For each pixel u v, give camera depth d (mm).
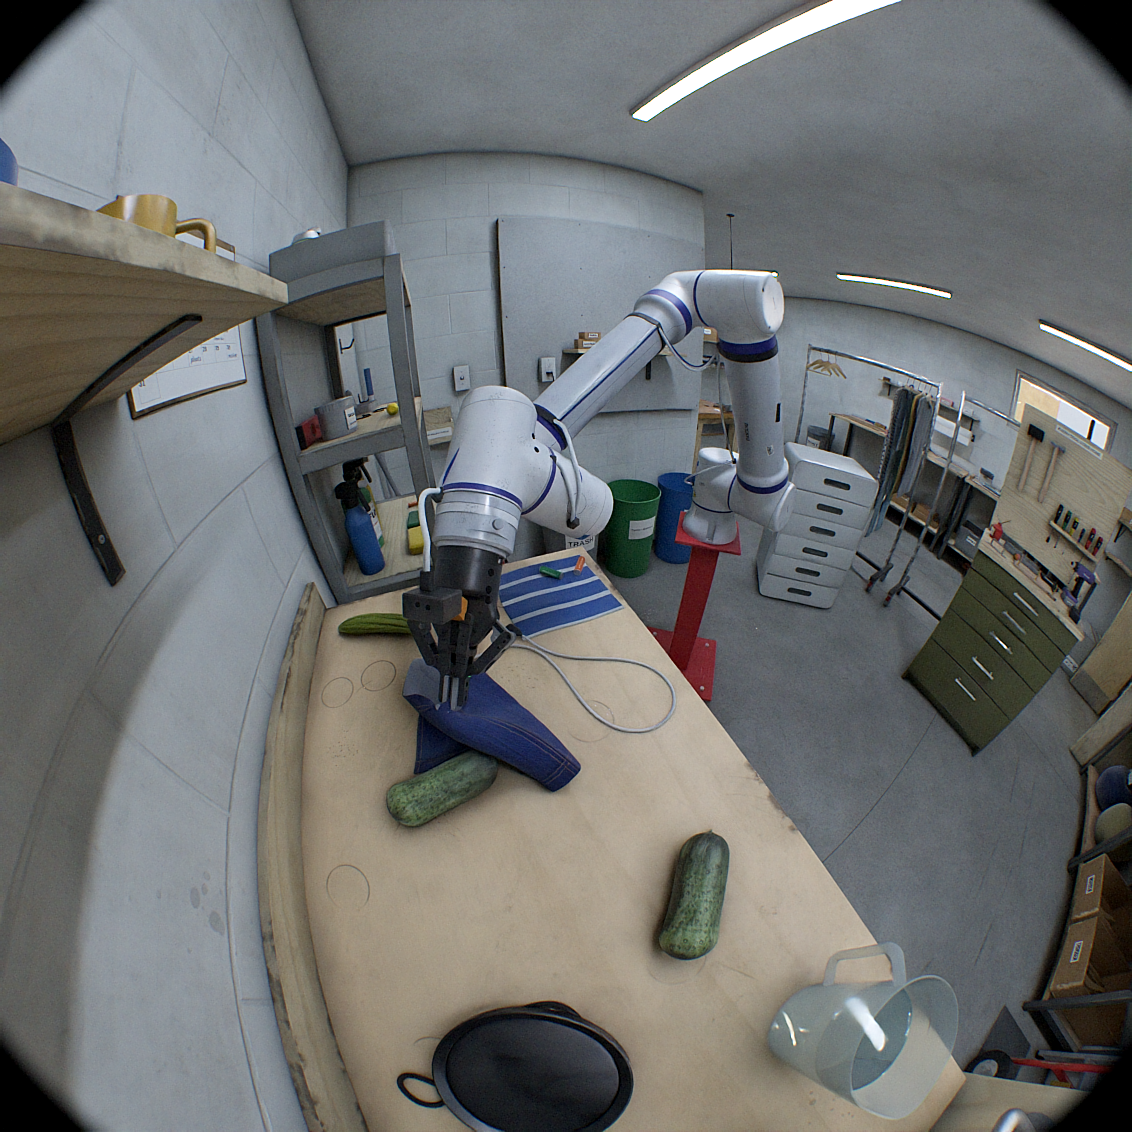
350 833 292
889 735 1081
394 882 253
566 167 989
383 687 482
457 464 361
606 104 507
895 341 2323
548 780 356
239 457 372
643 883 265
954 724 958
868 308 2445
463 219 1045
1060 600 418
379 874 257
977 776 683
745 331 537
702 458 1035
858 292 2128
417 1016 121
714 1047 85
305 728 404
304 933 160
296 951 130
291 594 513
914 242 712
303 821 288
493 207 1049
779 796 1011
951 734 939
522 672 514
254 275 108
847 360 3096
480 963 189
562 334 1499
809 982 117
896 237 785
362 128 421
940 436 2229
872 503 1392
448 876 270
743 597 1980
